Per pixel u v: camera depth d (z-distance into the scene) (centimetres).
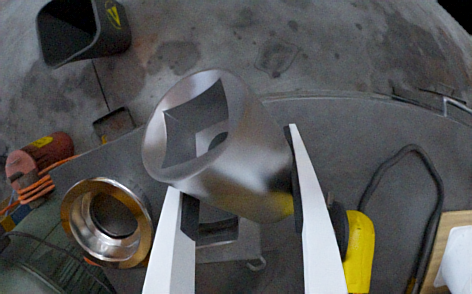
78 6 38.8
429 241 26.7
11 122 90.8
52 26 38.7
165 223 6.7
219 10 55.8
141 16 57.9
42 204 57.1
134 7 53.5
